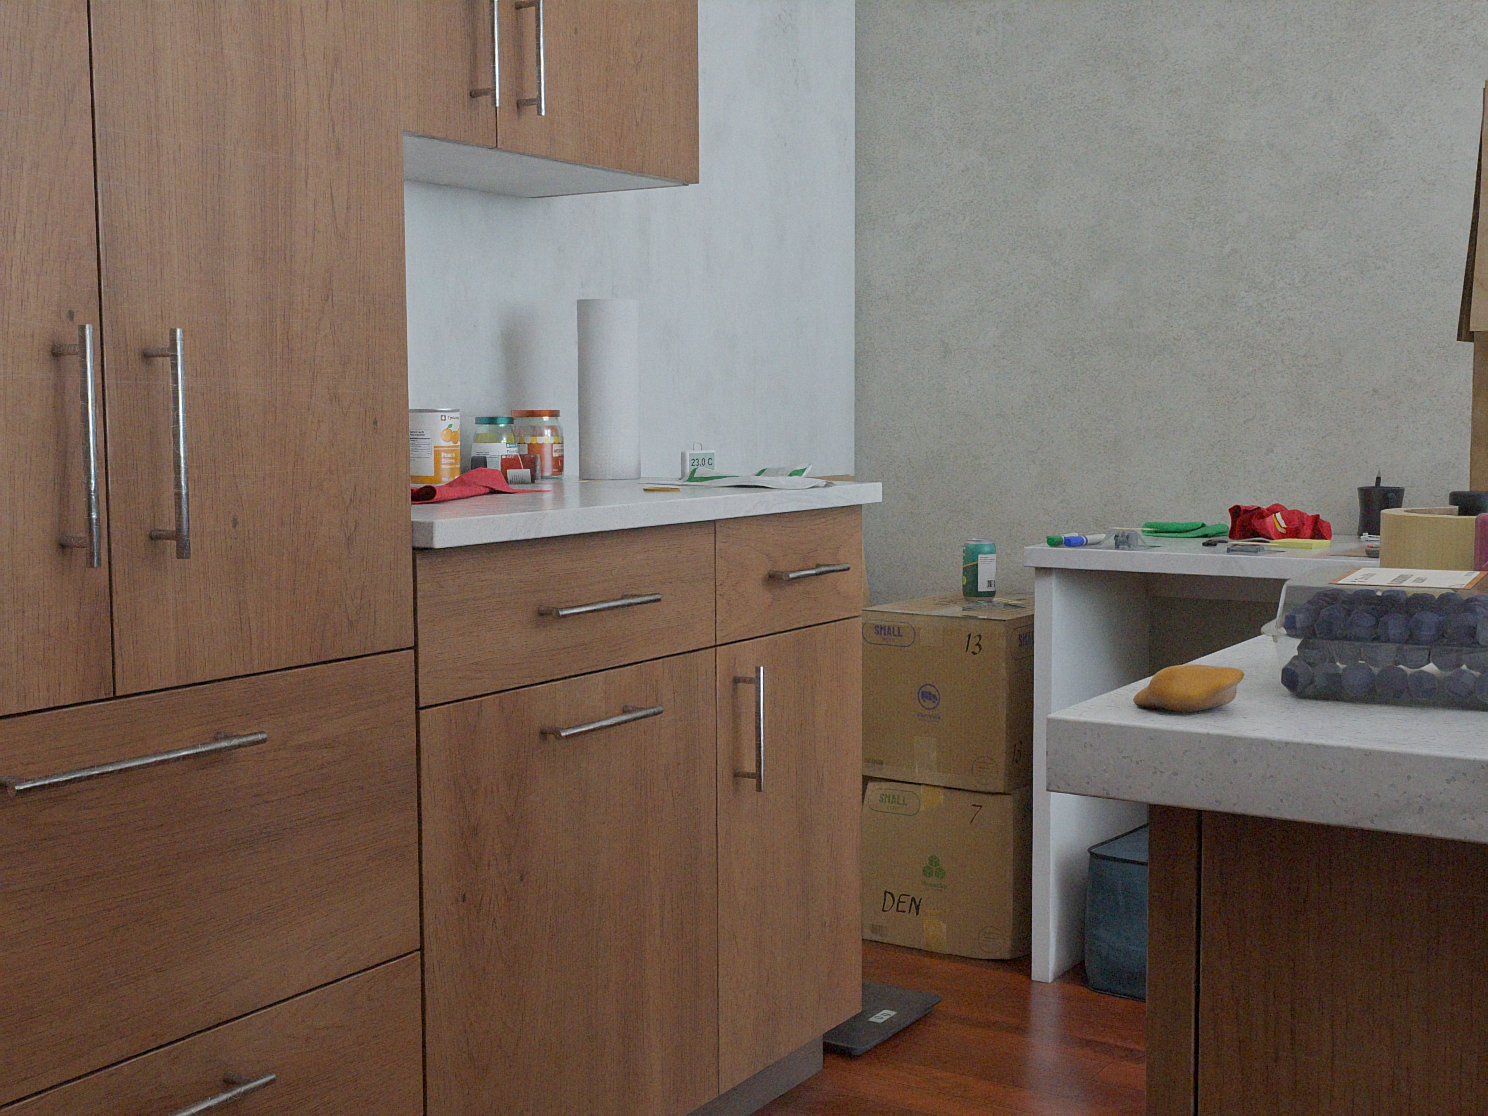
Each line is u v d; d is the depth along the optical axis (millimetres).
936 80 3780
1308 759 647
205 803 1670
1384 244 3327
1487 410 1152
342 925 1826
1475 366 1155
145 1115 1628
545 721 2087
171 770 1635
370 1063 1869
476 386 2895
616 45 2621
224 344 1666
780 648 2523
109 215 1554
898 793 3429
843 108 3847
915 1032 2981
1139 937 3124
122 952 1599
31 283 1493
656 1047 2307
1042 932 3228
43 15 1493
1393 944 665
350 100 1787
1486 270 1134
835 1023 2703
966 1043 2929
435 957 1945
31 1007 1523
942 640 3346
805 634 2580
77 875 1556
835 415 3874
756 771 2414
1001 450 3765
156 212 1596
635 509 2173
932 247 3814
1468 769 618
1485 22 3208
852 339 3923
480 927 2006
